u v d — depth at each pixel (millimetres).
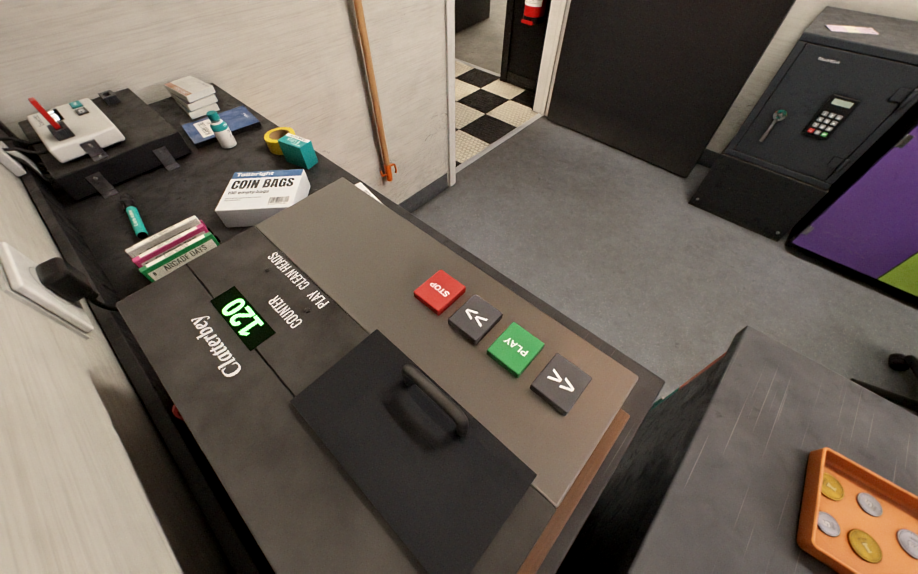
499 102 2775
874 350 1451
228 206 605
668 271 1716
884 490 369
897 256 1492
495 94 2858
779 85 1488
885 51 1254
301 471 221
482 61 3259
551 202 2037
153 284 313
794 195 1664
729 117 2009
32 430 226
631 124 2197
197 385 256
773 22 1535
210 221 642
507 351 262
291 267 323
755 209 1807
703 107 1886
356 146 1486
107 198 685
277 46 1075
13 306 312
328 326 285
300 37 1109
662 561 341
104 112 779
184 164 752
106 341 429
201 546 288
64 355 325
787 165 1625
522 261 1764
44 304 346
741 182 1779
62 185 644
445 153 1949
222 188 700
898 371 1395
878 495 369
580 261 1760
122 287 551
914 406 1212
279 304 298
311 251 335
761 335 489
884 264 1536
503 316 289
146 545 237
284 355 270
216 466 223
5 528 167
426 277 315
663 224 1917
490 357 267
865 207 1470
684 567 338
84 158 670
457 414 210
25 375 259
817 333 1501
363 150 1524
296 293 305
